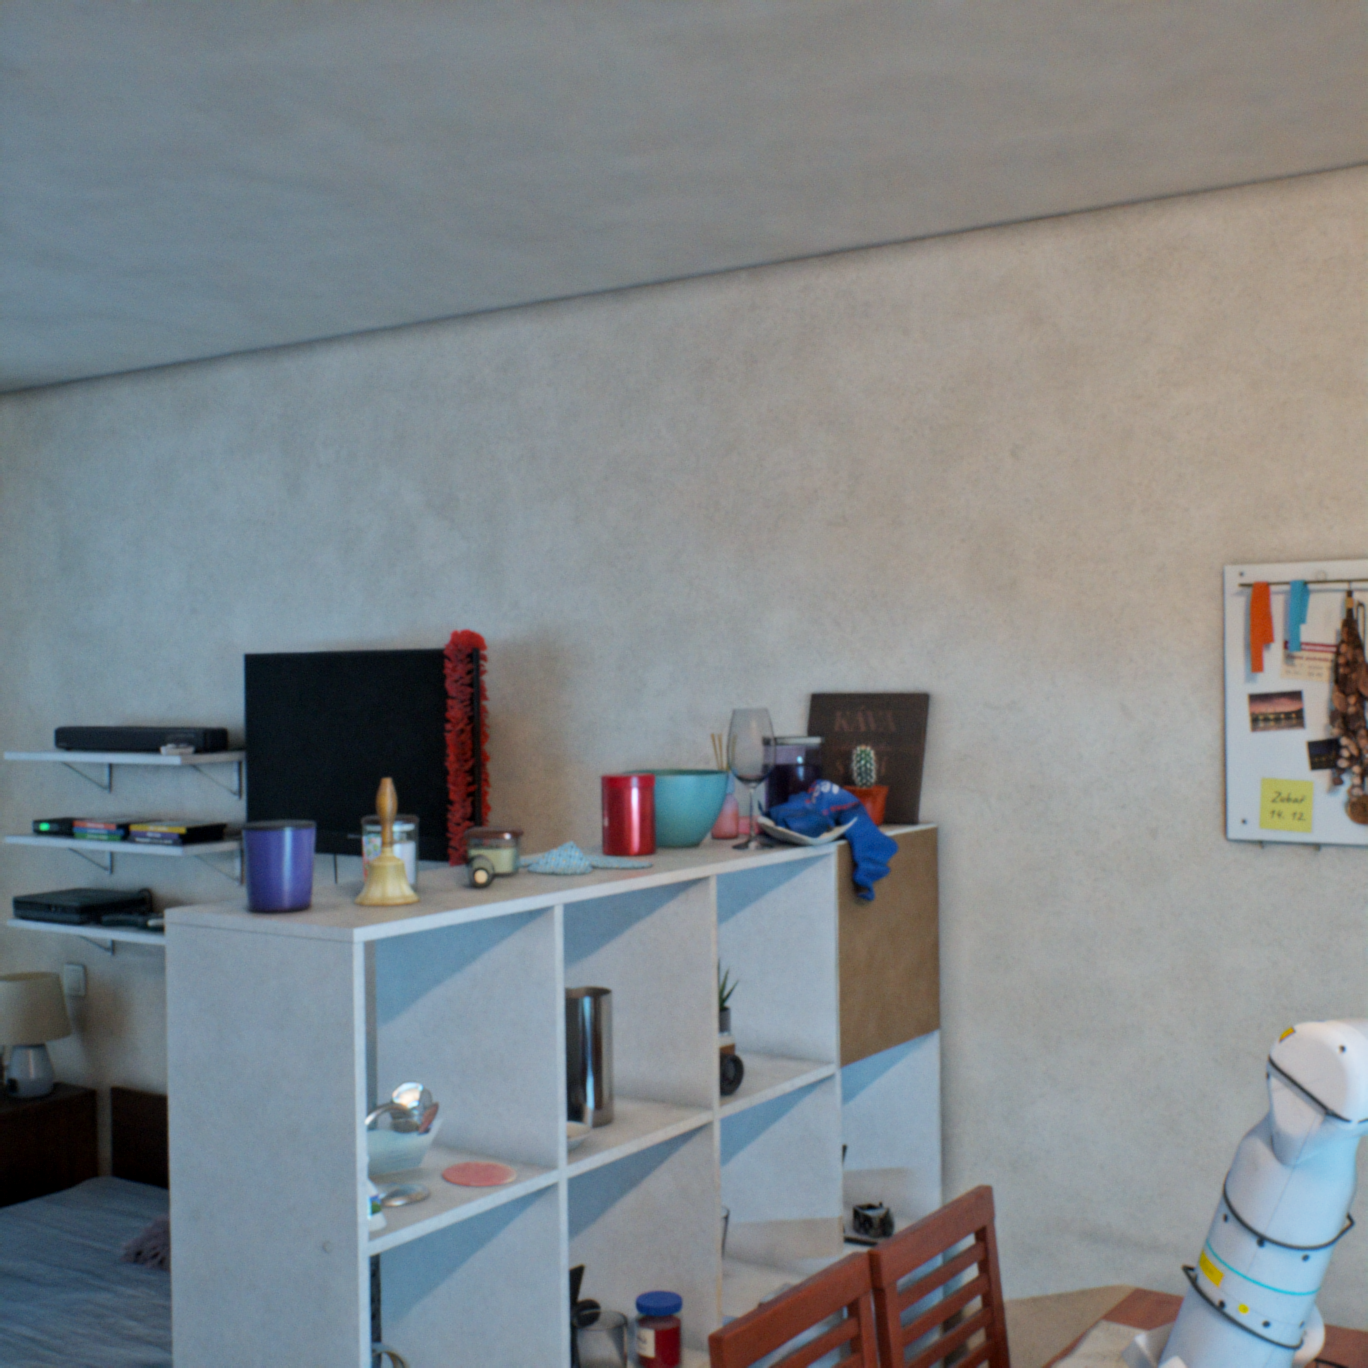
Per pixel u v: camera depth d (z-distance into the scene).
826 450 3.394
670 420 3.602
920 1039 3.257
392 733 3.895
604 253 3.346
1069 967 3.127
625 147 2.667
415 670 3.853
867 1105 3.323
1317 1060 1.481
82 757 4.314
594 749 3.726
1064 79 2.383
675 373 3.593
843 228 3.180
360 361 4.102
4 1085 4.721
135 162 2.706
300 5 2.080
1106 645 3.079
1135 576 3.047
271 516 4.281
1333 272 2.851
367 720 3.938
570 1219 2.790
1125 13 2.143
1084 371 3.094
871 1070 3.317
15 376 4.614
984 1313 2.906
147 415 4.540
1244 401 2.936
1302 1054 1.493
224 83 2.350
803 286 3.418
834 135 2.621
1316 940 2.882
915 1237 2.730
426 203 2.969
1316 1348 1.673
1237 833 2.934
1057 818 3.136
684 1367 2.589
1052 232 3.125
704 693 3.564
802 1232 2.977
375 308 3.820
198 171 2.760
